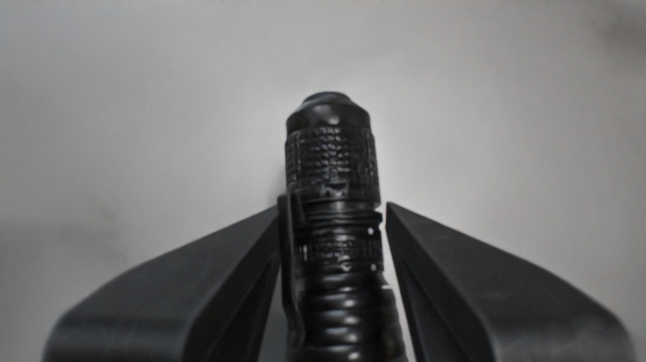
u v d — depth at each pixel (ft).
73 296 0.658
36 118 0.682
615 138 0.751
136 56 0.704
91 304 0.252
